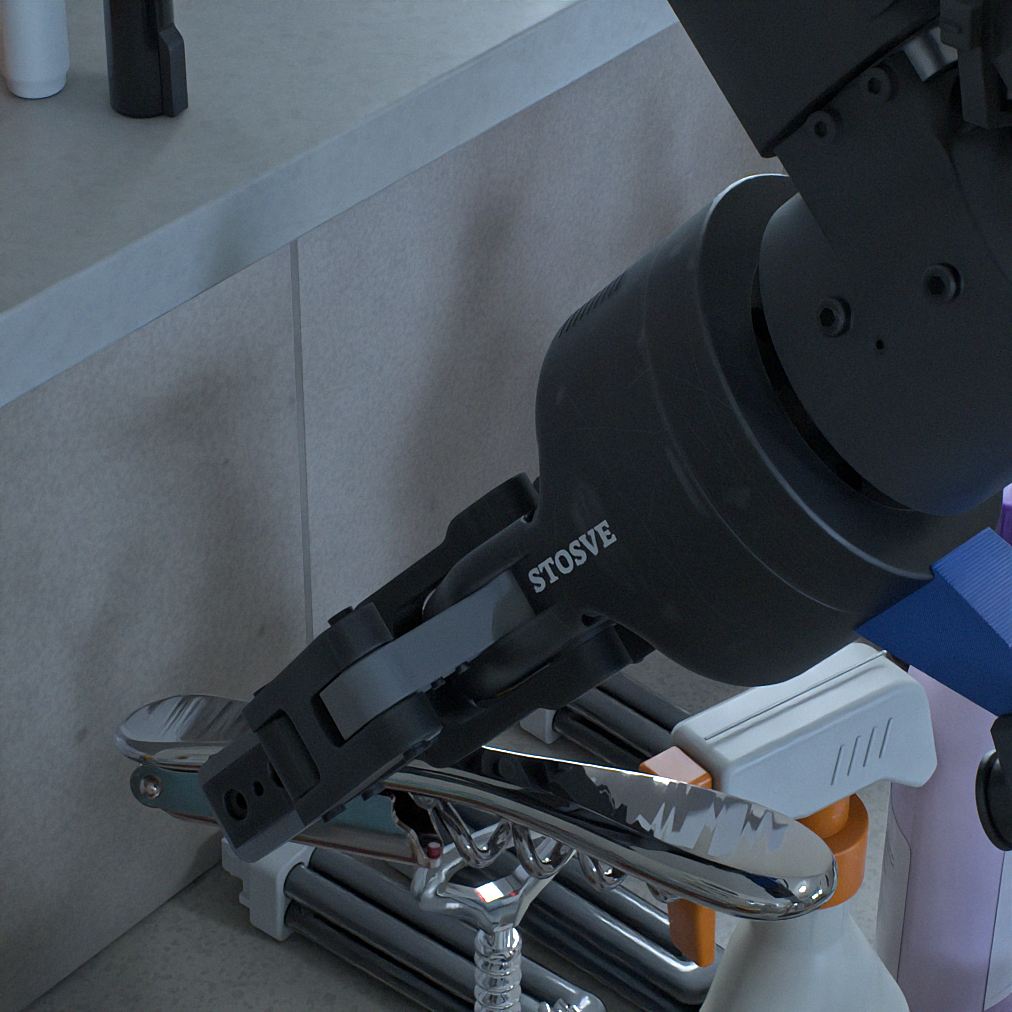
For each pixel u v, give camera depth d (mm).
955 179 426
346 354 993
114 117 562
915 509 458
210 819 586
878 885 1040
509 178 1033
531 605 487
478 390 1067
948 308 430
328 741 494
